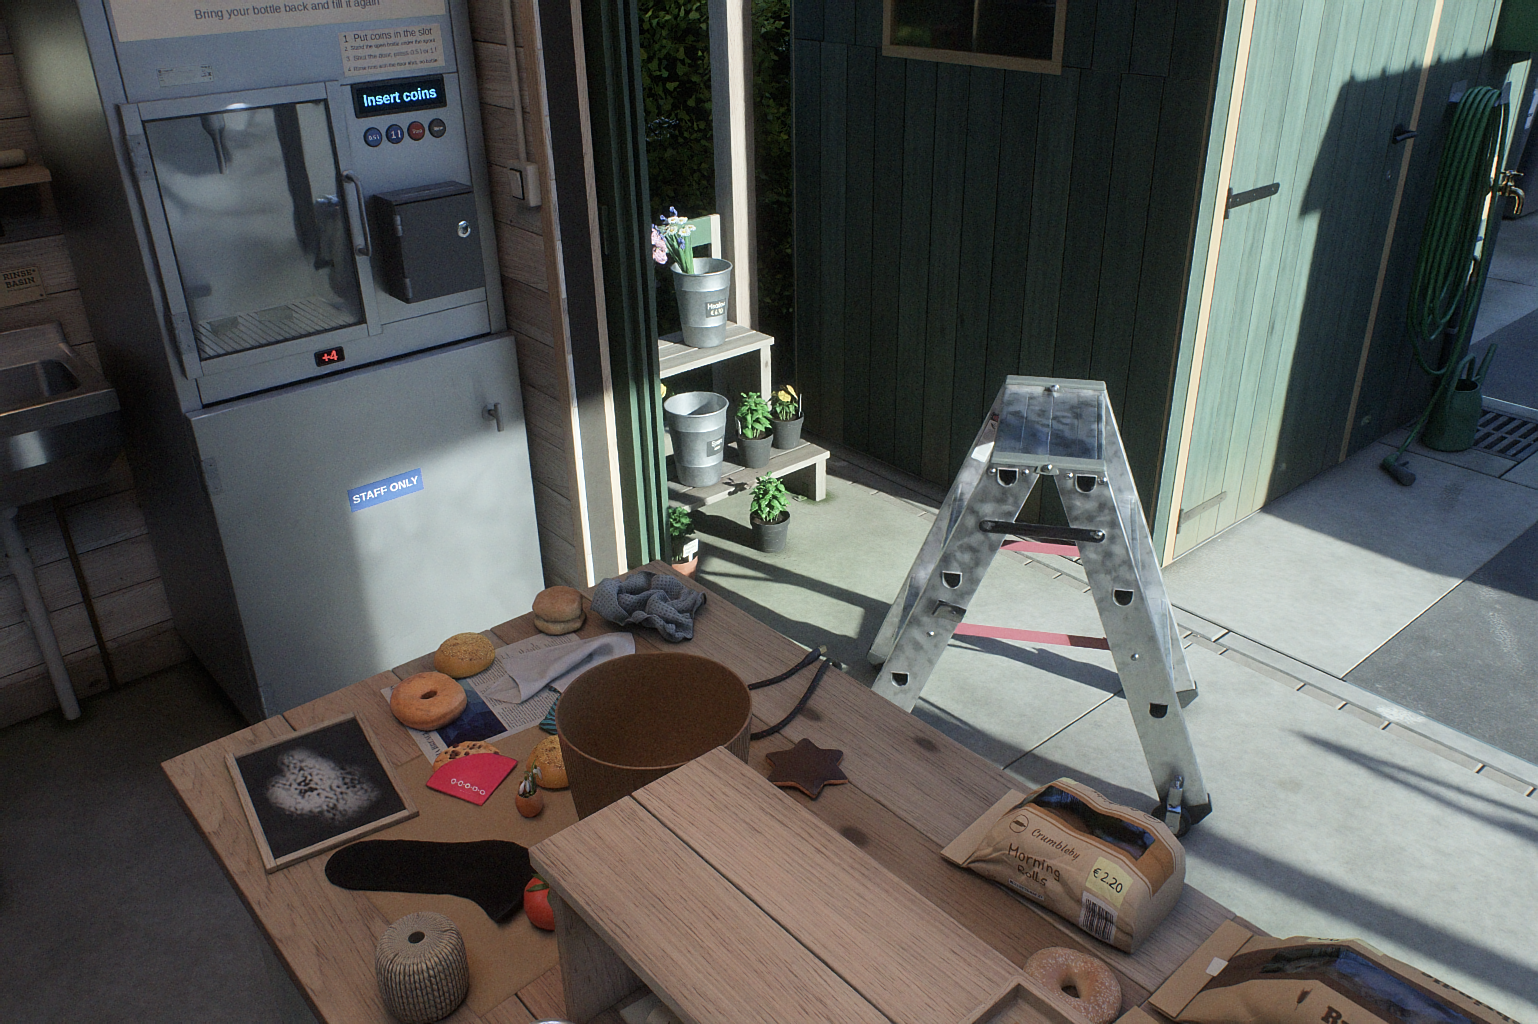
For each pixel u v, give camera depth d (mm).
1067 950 1073
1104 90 2945
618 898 917
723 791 1023
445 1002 1040
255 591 2391
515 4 2252
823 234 3870
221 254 2451
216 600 2492
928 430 3781
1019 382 2492
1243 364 3247
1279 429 3527
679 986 842
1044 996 801
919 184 3494
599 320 2538
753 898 915
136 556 2871
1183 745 2332
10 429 2261
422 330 2479
